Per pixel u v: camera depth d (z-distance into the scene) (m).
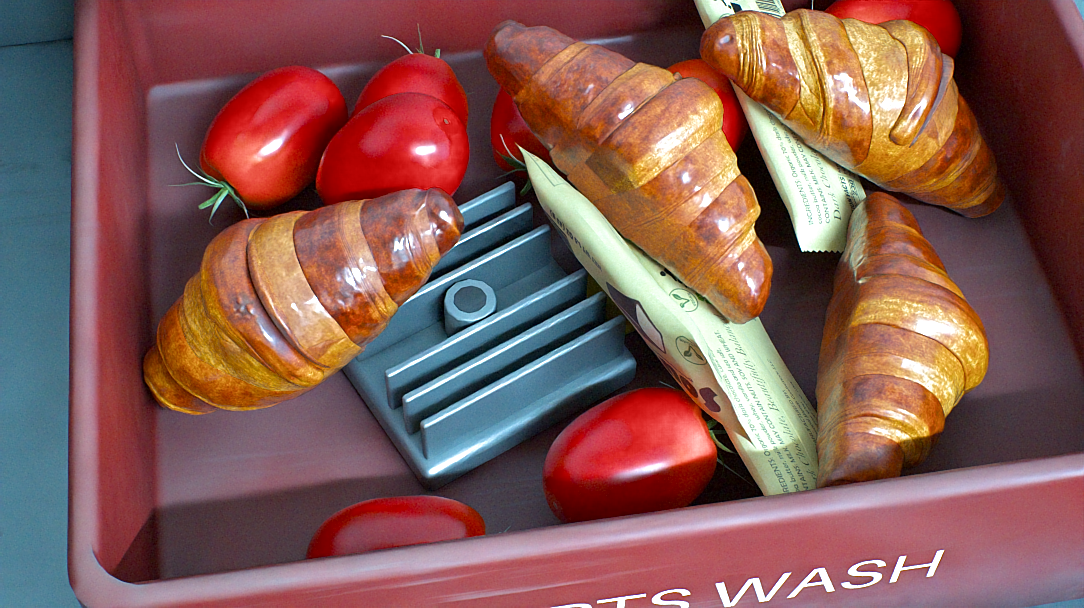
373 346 0.685
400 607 0.554
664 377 0.705
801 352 0.713
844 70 0.690
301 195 0.762
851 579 0.594
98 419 0.571
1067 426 0.692
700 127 0.658
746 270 0.663
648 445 0.626
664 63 0.813
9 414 0.698
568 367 0.672
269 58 0.794
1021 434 0.689
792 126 0.714
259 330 0.612
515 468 0.678
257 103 0.725
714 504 0.554
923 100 0.691
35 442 0.690
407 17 0.787
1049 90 0.707
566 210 0.667
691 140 0.656
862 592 0.605
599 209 0.688
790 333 0.719
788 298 0.730
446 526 0.607
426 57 0.746
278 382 0.631
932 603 0.624
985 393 0.701
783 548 0.564
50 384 0.707
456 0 0.783
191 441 0.684
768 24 0.702
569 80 0.663
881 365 0.629
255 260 0.617
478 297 0.679
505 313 0.672
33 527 0.666
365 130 0.668
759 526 0.549
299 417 0.691
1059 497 0.568
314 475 0.675
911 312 0.637
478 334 0.670
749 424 0.643
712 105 0.665
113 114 0.686
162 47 0.777
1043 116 0.717
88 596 0.531
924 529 0.571
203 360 0.638
